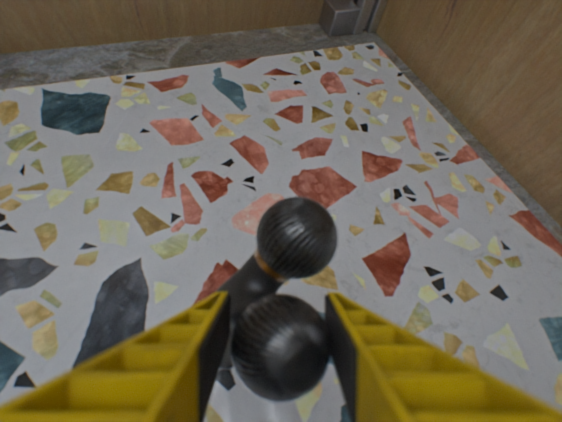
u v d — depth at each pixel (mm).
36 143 309
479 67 374
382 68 450
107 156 312
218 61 417
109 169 304
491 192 350
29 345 220
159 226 279
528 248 316
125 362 72
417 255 296
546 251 317
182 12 412
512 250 313
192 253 270
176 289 252
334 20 463
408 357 72
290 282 267
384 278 280
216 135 344
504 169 377
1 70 359
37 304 235
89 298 241
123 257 261
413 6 433
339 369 89
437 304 273
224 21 442
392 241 301
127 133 330
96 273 251
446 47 405
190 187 305
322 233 111
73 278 247
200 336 78
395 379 60
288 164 335
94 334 229
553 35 305
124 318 237
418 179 347
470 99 394
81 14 373
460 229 318
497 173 372
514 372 252
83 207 280
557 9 298
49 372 214
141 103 355
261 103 380
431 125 398
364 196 325
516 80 343
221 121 356
